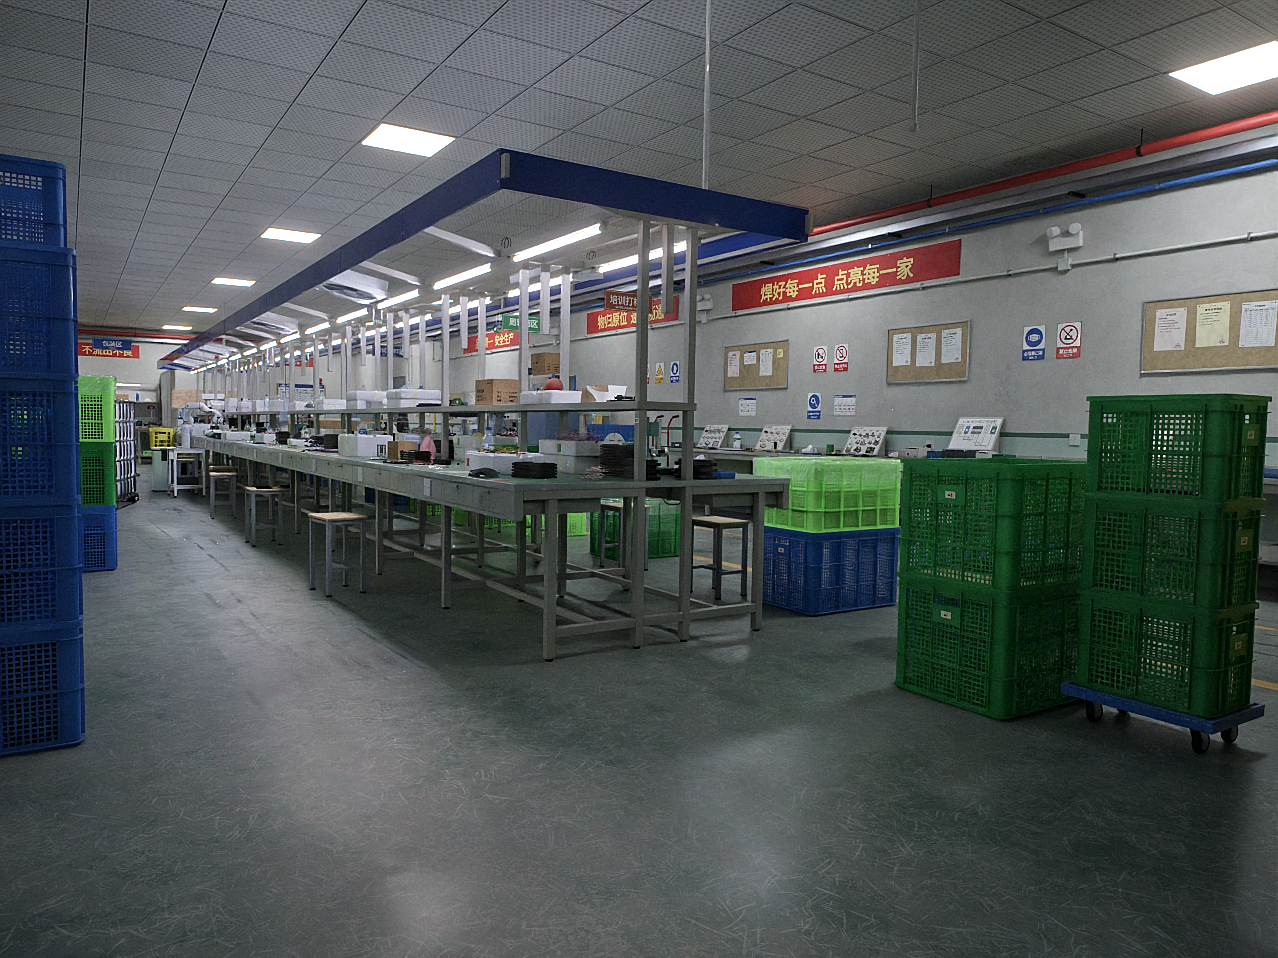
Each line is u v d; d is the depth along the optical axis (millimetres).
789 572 4802
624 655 3816
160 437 14420
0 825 2131
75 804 2254
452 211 3860
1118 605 2899
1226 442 2637
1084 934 1748
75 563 2629
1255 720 3088
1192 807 2355
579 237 4033
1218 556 2656
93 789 2347
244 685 3289
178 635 4031
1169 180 6336
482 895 1853
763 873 1965
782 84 5520
